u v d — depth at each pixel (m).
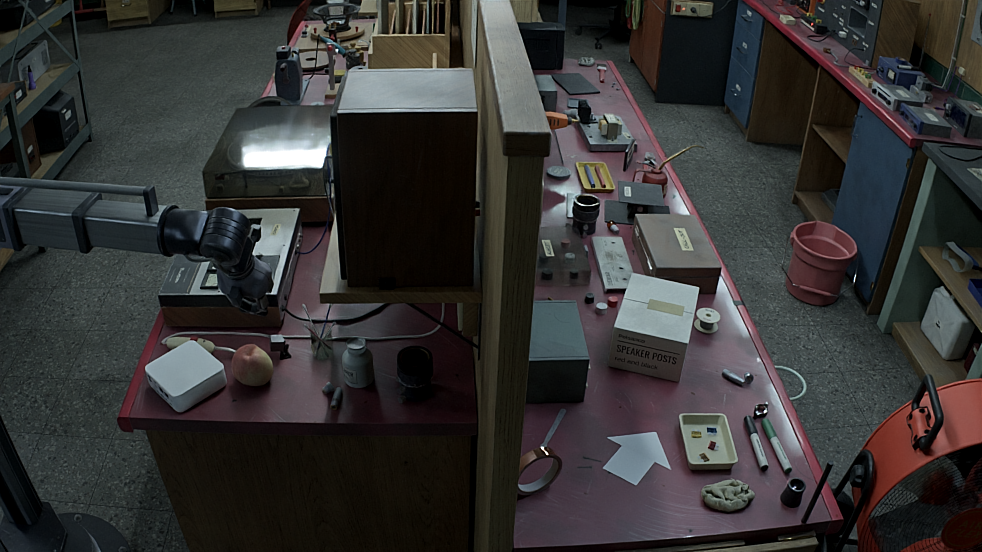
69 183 1.200
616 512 1.309
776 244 3.695
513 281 0.955
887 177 3.008
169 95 5.056
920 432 1.712
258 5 6.644
